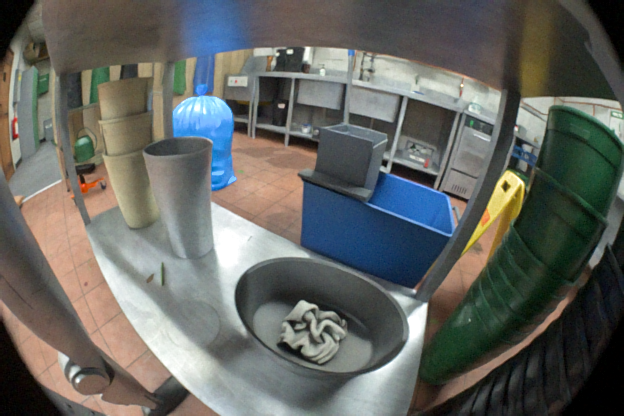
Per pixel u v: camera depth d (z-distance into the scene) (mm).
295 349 378
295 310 426
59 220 636
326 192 697
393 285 590
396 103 1844
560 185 168
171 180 426
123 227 589
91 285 466
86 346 98
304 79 2156
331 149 696
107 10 98
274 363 342
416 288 816
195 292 464
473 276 879
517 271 241
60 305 78
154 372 327
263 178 1640
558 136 174
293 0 195
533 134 1544
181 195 456
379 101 1909
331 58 2464
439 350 398
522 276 226
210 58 2237
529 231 241
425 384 406
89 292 434
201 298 453
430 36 218
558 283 150
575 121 121
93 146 1172
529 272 215
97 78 926
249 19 273
